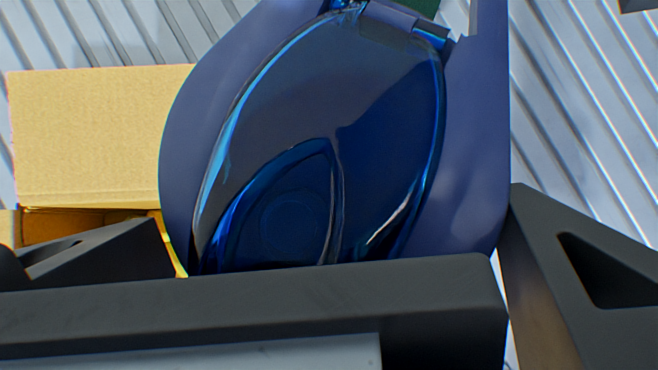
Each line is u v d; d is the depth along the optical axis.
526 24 0.590
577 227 0.093
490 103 0.097
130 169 0.411
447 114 0.095
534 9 0.601
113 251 0.093
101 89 0.407
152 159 0.411
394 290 0.052
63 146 0.410
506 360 0.568
